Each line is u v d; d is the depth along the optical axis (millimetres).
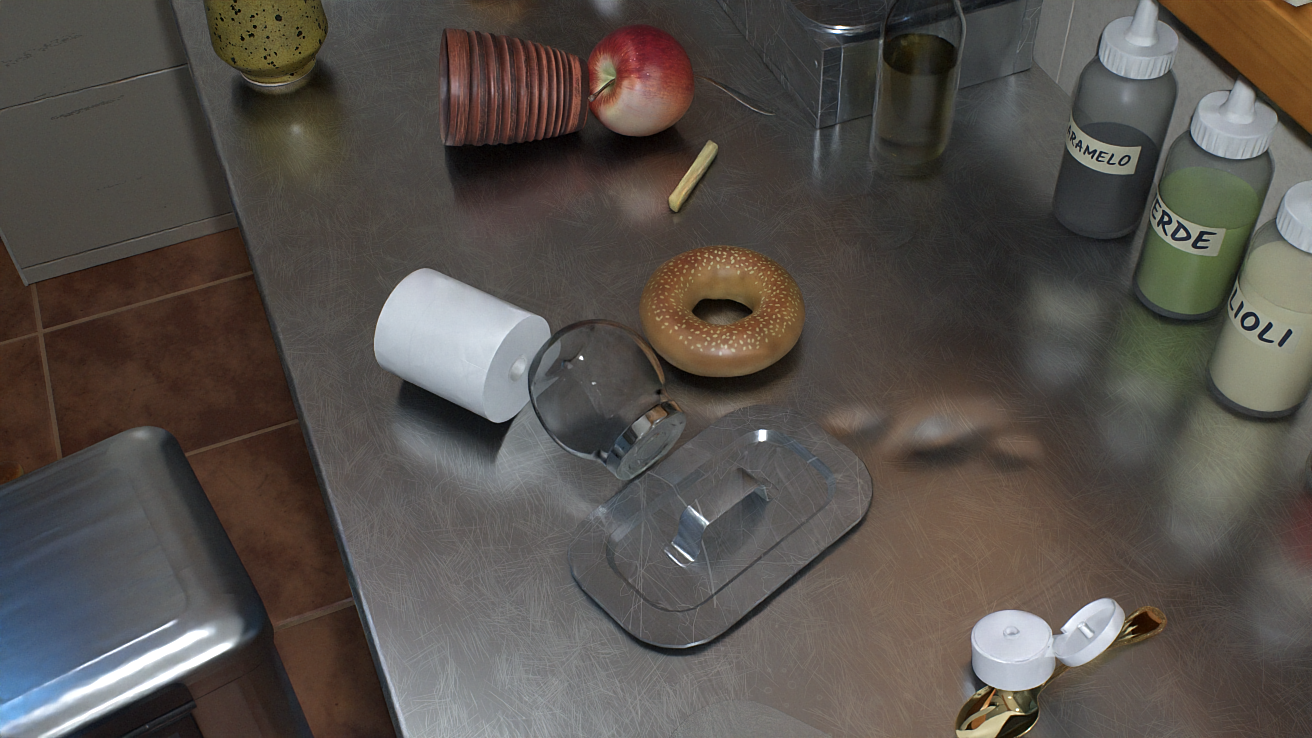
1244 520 807
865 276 947
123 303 2244
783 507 820
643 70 992
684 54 1023
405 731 734
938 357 897
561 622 775
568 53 1028
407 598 788
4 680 1083
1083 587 780
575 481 839
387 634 773
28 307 2244
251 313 2220
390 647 768
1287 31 701
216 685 1123
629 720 735
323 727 1741
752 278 907
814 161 1027
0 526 1181
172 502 1194
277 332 928
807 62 1030
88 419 2084
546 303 939
